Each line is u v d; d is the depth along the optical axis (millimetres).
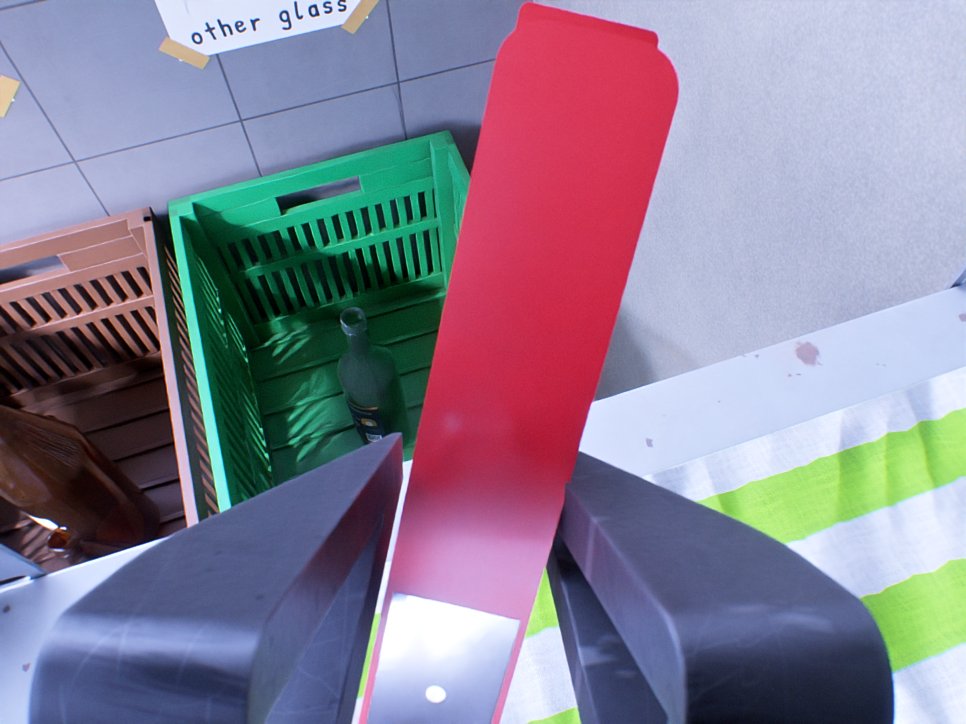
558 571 121
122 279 1057
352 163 1020
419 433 112
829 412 322
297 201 1095
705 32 604
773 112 550
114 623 71
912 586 284
